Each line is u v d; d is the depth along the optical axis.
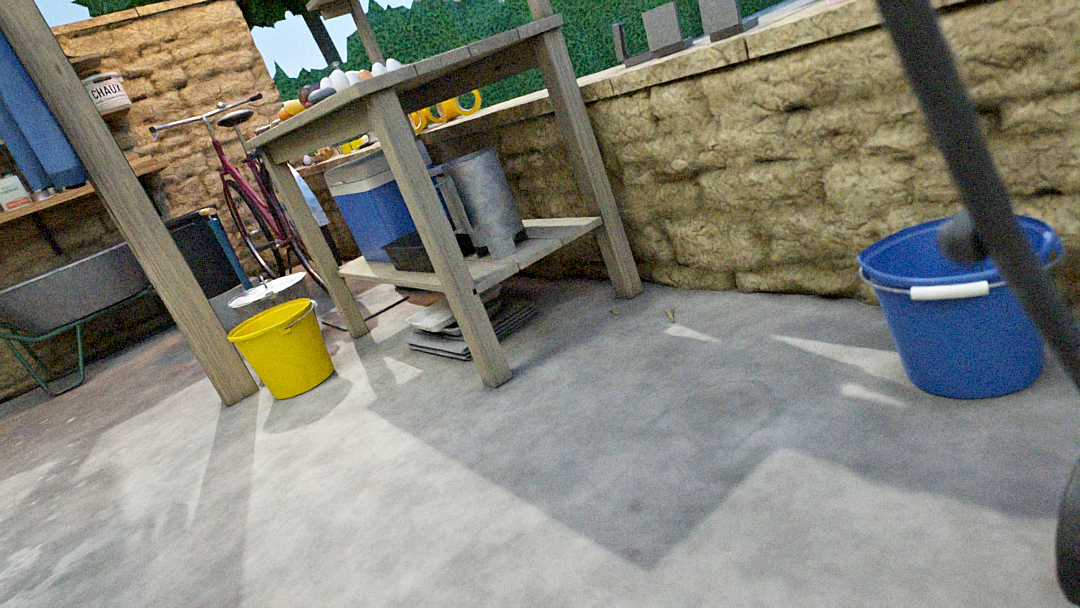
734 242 1.625
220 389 2.283
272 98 4.453
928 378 1.075
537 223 2.019
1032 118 1.045
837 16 1.185
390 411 1.786
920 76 0.341
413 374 1.978
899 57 0.342
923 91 0.347
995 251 0.411
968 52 1.064
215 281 3.291
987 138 1.125
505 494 1.247
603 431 1.328
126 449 2.266
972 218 0.401
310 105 1.768
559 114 1.769
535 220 2.068
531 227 1.998
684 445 1.193
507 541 1.120
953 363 1.027
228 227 4.379
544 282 2.355
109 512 1.826
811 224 1.431
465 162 1.696
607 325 1.812
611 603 0.922
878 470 0.979
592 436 1.325
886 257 1.151
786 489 1.006
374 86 1.418
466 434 1.520
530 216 2.284
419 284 1.862
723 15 1.444
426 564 1.140
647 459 1.193
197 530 1.549
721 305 1.676
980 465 0.924
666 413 1.308
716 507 1.022
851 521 0.910
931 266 1.167
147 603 1.340
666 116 1.602
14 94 1.851
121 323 4.110
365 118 1.552
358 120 1.587
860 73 1.218
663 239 1.838
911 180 1.247
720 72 1.441
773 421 1.168
